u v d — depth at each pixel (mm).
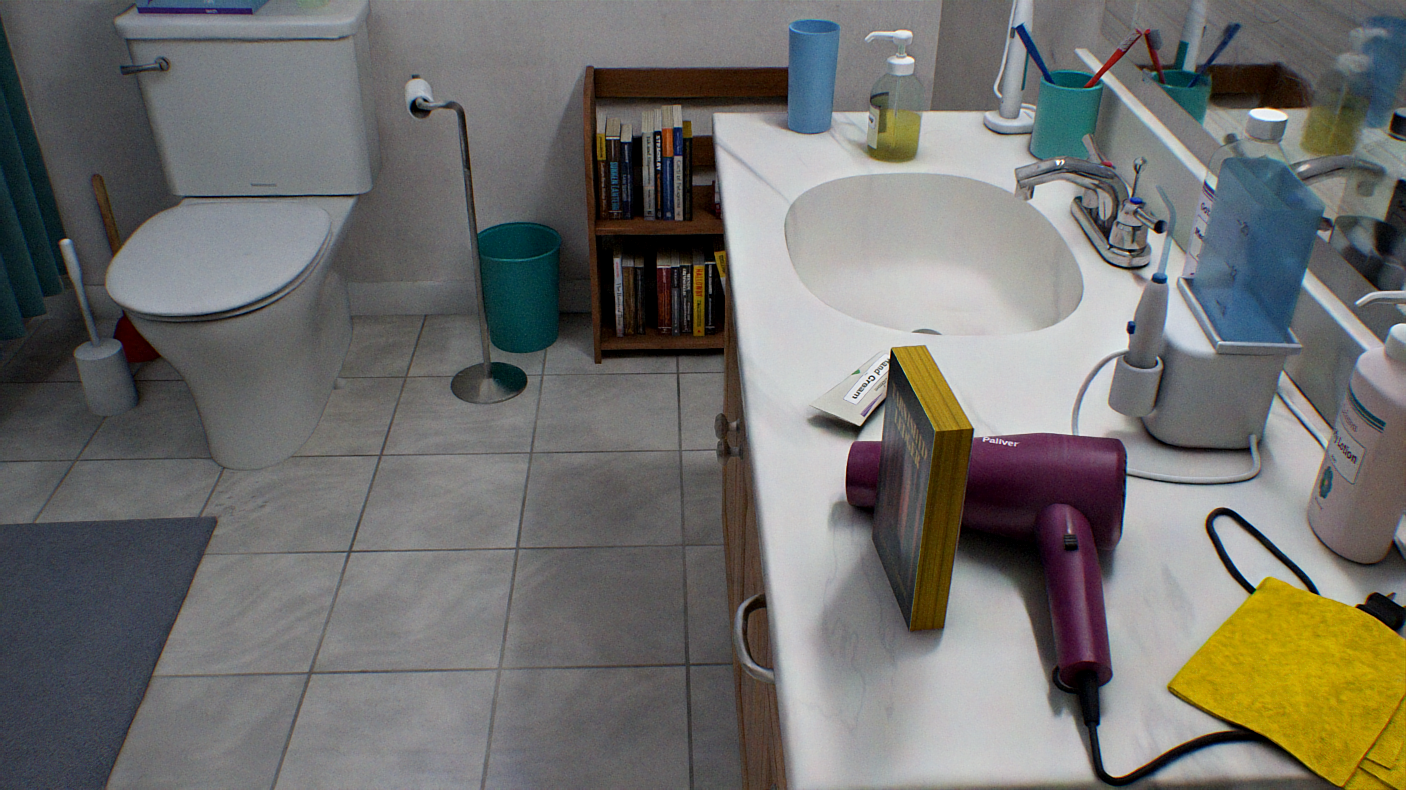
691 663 1997
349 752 1838
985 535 957
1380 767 760
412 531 2282
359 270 2936
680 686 1954
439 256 2923
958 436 778
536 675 1973
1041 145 1611
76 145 2745
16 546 2216
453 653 2014
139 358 2787
